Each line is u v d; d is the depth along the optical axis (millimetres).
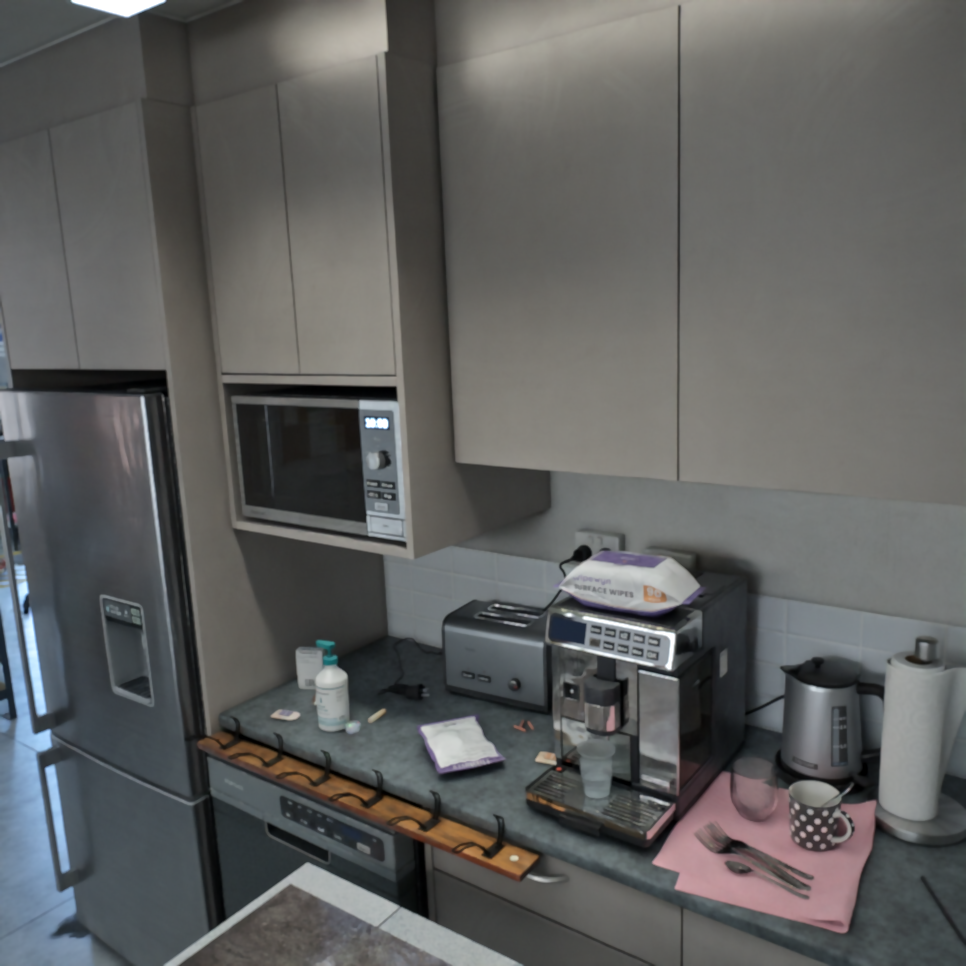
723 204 1372
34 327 2208
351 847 1776
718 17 1325
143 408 1901
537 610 2124
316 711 2063
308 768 1878
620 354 1526
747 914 1318
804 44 1261
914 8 1172
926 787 1482
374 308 1663
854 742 1626
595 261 1522
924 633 1659
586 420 1592
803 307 1328
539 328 1616
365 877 1774
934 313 1224
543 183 1556
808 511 1755
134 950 2385
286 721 2018
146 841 2233
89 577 2156
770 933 1295
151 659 2062
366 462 1732
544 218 1567
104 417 1986
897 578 1676
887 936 1259
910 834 1467
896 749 1493
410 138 1612
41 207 2085
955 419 1233
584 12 1466
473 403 1739
